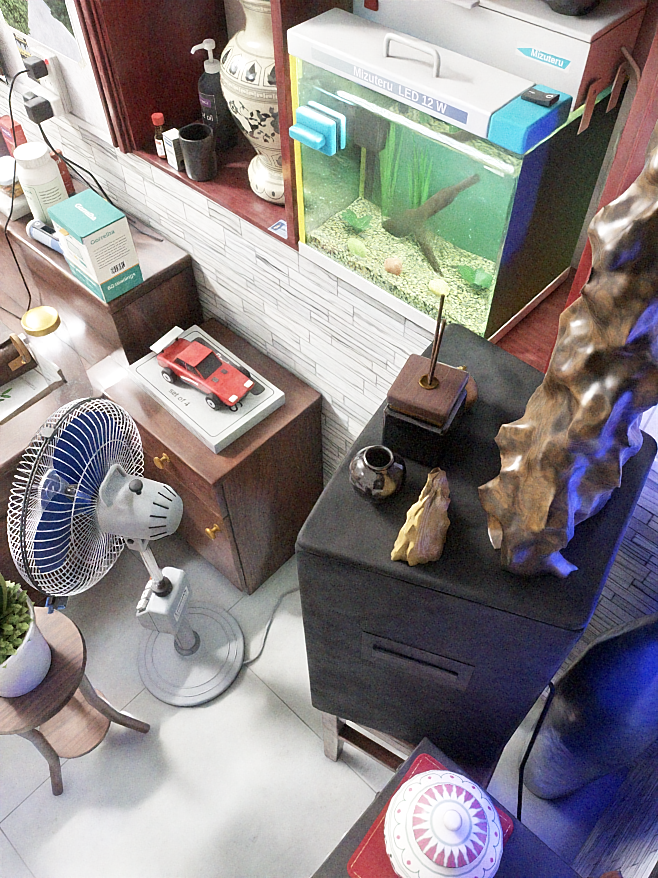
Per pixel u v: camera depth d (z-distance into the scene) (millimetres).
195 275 1603
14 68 1617
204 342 1572
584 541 747
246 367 1525
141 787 1566
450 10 900
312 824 1517
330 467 1716
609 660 1034
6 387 1644
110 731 1639
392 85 879
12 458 1487
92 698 1408
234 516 1535
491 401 866
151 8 1305
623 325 507
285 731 1634
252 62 1122
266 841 1499
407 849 836
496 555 738
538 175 878
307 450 1625
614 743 1108
